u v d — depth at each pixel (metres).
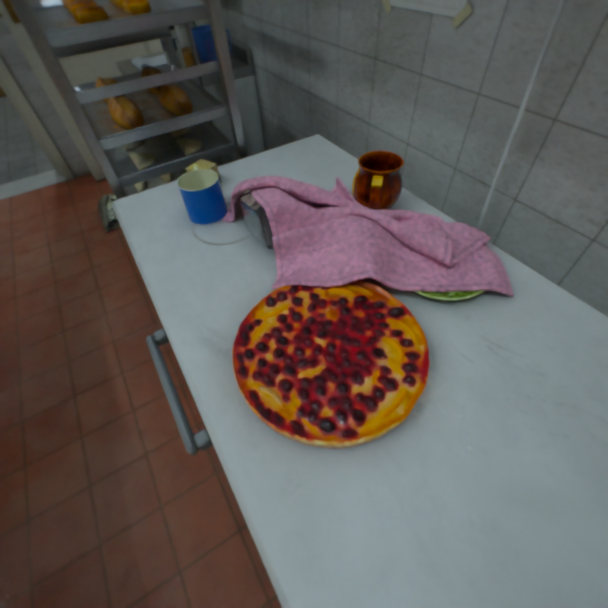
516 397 0.446
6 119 3.536
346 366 0.465
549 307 0.538
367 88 0.867
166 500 1.151
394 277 0.555
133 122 0.835
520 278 0.581
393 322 0.510
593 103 0.497
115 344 1.586
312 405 0.430
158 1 0.888
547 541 0.347
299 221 0.604
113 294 1.798
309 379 0.455
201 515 1.117
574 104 0.516
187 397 1.392
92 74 2.181
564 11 0.480
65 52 0.991
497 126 0.629
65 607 0.985
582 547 0.342
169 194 0.817
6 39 2.006
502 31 0.556
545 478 0.384
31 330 1.668
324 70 0.981
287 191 0.651
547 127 0.561
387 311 0.523
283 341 0.489
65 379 1.478
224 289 0.602
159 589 1.000
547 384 0.455
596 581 0.325
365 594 0.328
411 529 0.359
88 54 2.111
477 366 0.478
